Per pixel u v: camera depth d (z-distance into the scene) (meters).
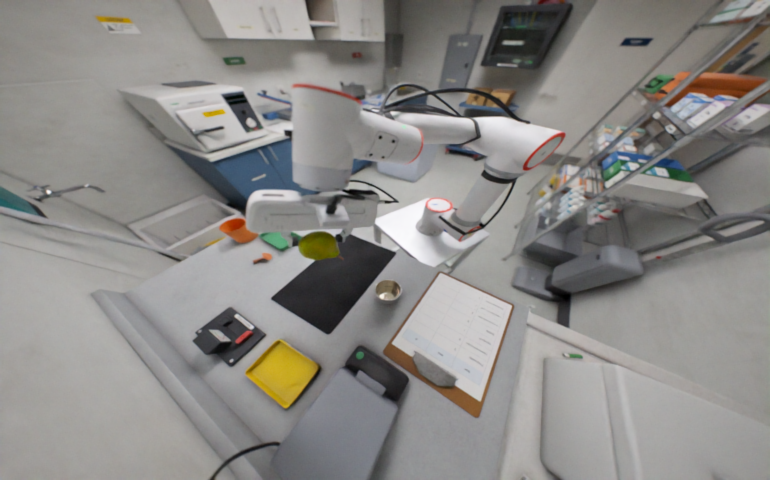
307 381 0.412
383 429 0.297
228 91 1.128
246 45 1.470
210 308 0.524
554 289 1.300
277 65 1.695
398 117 0.370
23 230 0.596
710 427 0.280
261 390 0.403
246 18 1.187
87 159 1.180
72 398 0.268
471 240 0.938
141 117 1.259
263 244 0.689
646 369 0.477
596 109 2.173
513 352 0.458
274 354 0.447
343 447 0.274
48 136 1.044
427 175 2.636
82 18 0.952
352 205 0.319
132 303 0.528
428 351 0.455
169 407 0.336
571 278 1.125
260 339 0.466
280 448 0.279
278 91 1.808
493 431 0.365
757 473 0.251
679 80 0.950
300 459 0.269
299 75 1.880
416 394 0.402
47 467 0.200
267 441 0.353
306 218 0.296
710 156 0.983
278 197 0.257
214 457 0.302
